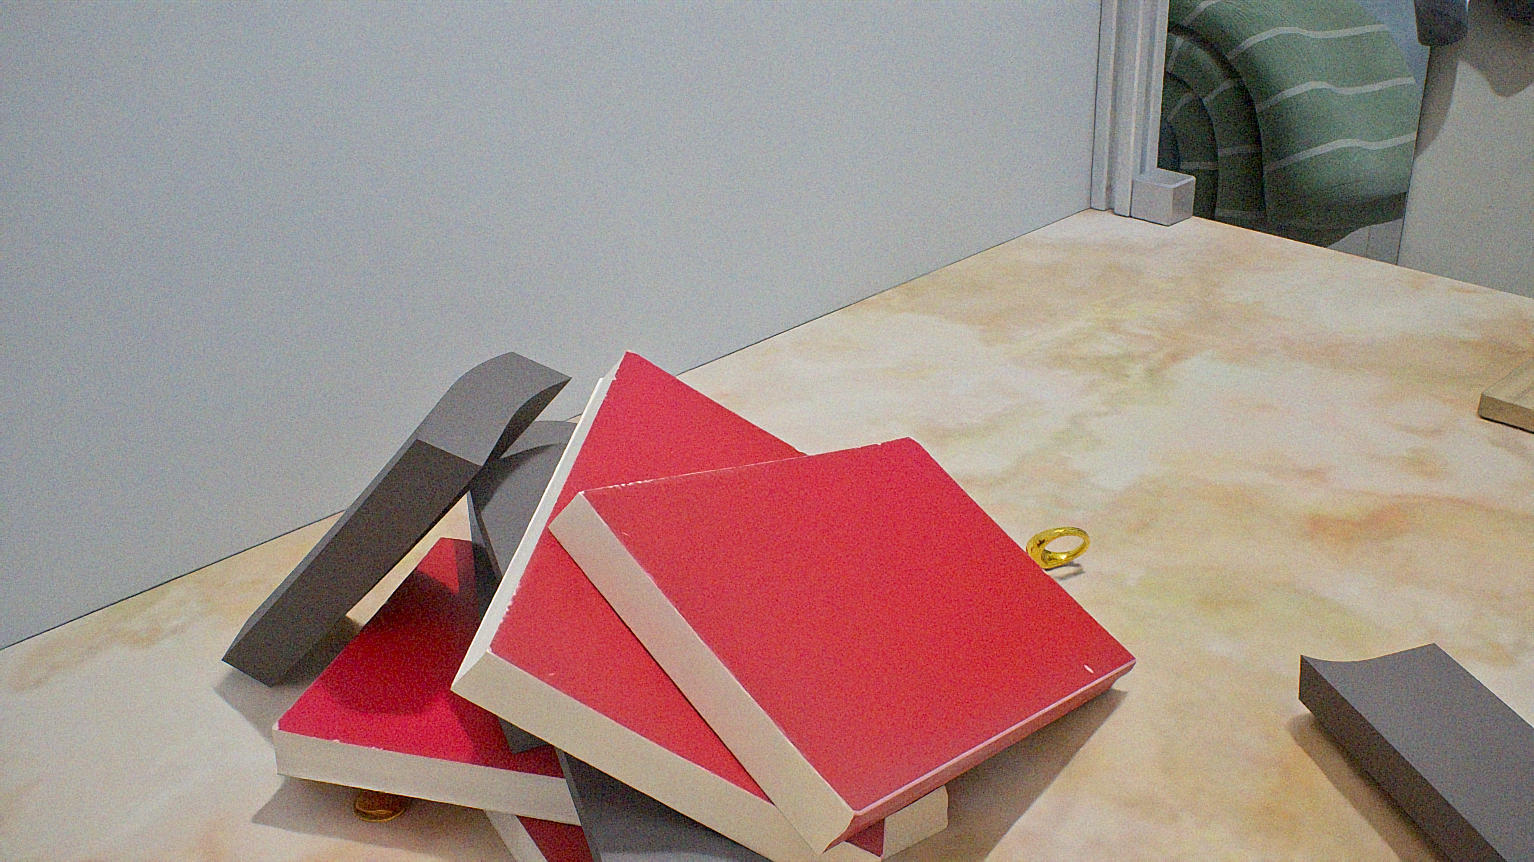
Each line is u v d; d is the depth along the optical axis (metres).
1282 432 0.654
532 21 0.618
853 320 0.793
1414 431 0.649
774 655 0.379
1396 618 0.524
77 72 0.503
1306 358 0.722
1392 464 0.623
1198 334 0.754
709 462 0.474
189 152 0.537
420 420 0.643
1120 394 0.696
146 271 0.540
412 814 0.456
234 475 0.590
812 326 0.788
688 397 0.500
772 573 0.410
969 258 0.869
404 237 0.609
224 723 0.501
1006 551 0.501
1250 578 0.551
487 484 0.450
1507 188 1.619
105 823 0.459
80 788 0.474
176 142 0.533
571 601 0.378
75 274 0.523
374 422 0.627
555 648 0.360
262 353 0.582
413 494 0.438
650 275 0.707
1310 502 0.599
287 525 0.614
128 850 0.447
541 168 0.645
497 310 0.652
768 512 0.436
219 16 0.529
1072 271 0.842
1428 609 0.528
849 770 0.357
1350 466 0.624
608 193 0.674
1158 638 0.520
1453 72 1.620
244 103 0.546
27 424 0.528
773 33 0.712
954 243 0.858
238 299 0.568
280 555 0.600
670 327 0.726
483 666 0.347
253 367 0.581
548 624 0.365
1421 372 0.702
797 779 0.353
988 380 0.717
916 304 0.809
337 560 0.465
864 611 0.420
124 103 0.516
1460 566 0.551
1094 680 0.460
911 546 0.468
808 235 0.772
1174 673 0.501
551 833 0.422
